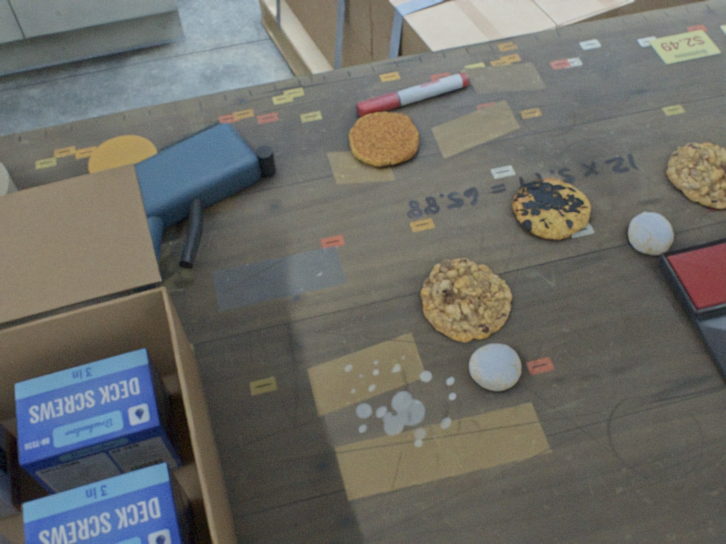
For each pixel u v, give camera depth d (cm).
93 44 229.3
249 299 75.0
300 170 84.5
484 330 71.2
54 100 221.9
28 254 60.5
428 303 73.2
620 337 71.5
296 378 69.9
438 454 65.4
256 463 65.4
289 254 78.0
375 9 164.5
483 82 91.9
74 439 57.4
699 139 85.7
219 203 82.1
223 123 83.5
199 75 226.3
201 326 73.3
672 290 74.3
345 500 63.4
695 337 71.3
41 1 207.3
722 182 80.5
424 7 153.2
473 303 72.3
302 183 83.4
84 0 210.4
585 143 85.8
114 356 61.5
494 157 84.9
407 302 74.3
